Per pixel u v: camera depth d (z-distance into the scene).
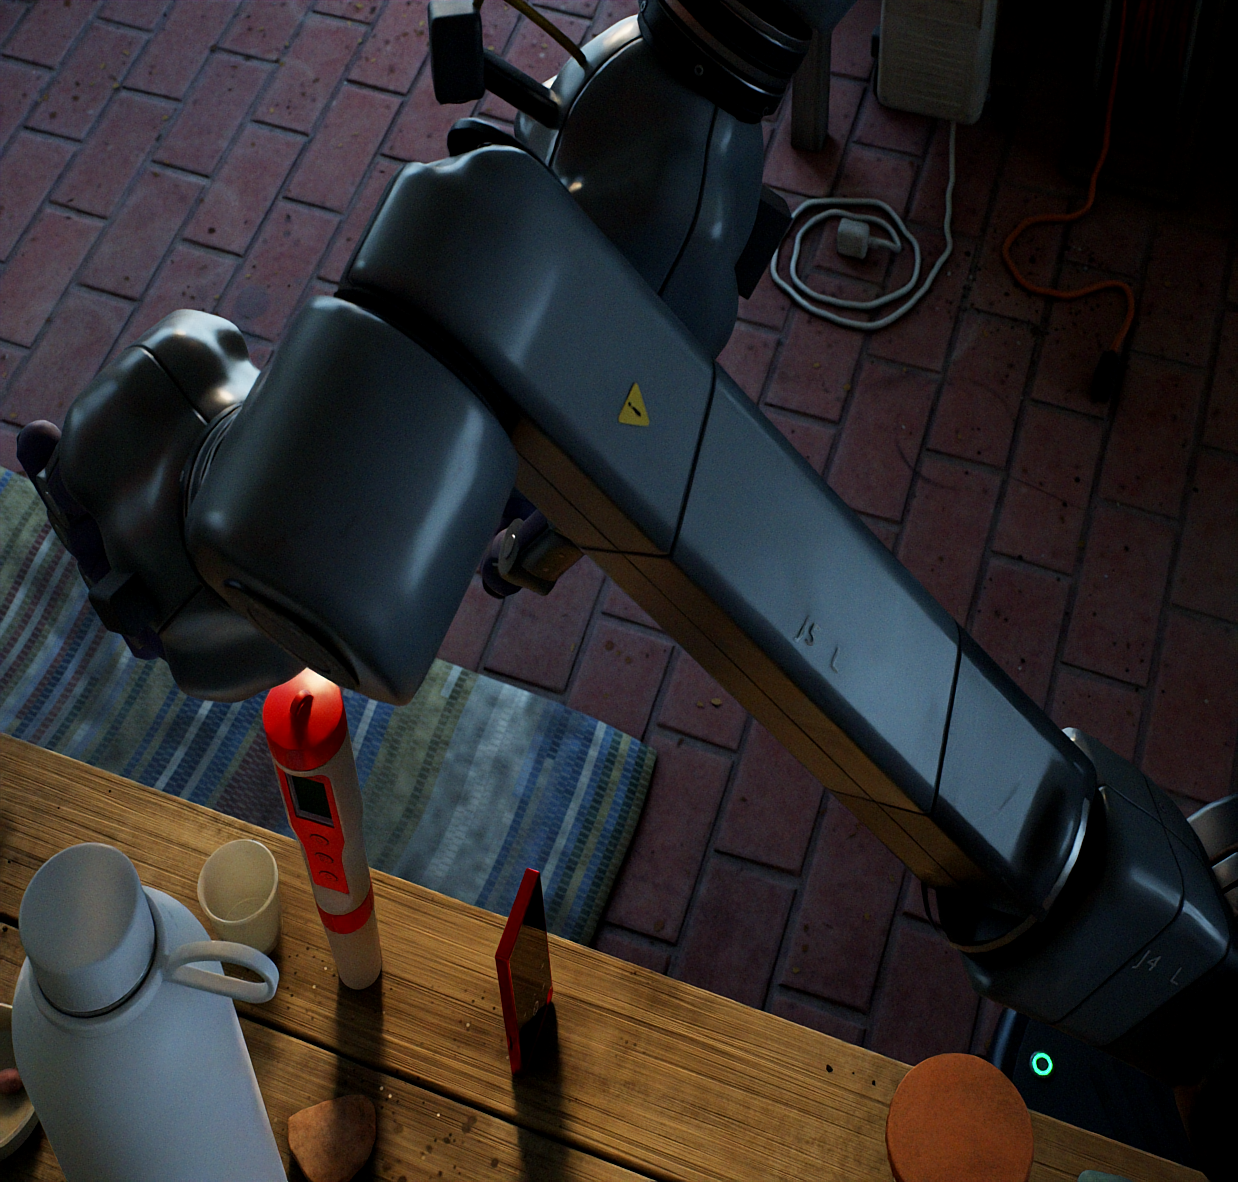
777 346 2.508
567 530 0.658
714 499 0.622
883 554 0.661
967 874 0.707
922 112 2.598
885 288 2.555
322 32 2.896
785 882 2.090
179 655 0.703
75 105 2.837
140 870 1.069
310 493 0.551
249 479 0.558
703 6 0.659
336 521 0.550
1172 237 2.574
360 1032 1.010
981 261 2.568
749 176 0.695
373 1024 1.012
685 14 0.664
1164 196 2.594
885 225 2.604
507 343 0.579
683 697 2.223
